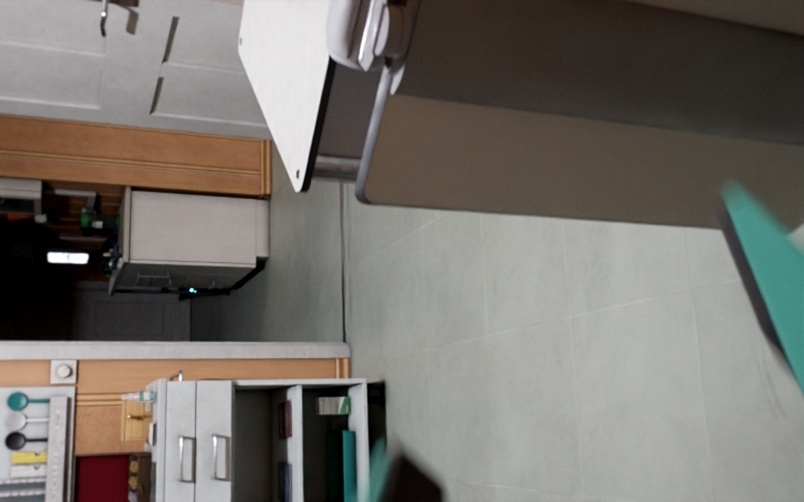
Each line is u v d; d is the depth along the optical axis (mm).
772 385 1351
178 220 4507
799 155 918
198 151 4588
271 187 4694
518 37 712
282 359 3206
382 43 666
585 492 1810
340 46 714
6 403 2795
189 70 2808
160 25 2541
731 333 1438
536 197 837
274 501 2986
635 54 758
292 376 3208
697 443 1502
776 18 805
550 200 845
